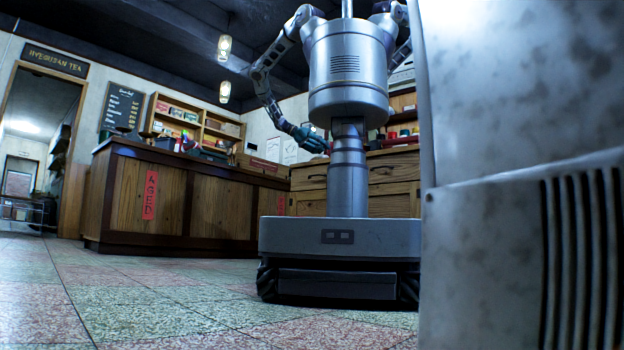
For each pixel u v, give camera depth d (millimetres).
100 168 2335
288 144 4941
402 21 1493
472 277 226
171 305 825
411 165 1633
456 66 264
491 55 226
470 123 246
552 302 161
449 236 255
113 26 3486
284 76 4646
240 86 5321
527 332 173
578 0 151
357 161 1258
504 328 190
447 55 275
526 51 195
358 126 1300
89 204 2434
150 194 2446
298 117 4904
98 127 3852
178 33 3402
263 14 3458
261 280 994
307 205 2048
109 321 584
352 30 1247
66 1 2870
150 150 2439
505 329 189
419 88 312
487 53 230
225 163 3125
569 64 163
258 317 790
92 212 2324
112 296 823
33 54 3124
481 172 232
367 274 924
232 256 3066
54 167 5596
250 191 3297
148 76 4489
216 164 2944
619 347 123
